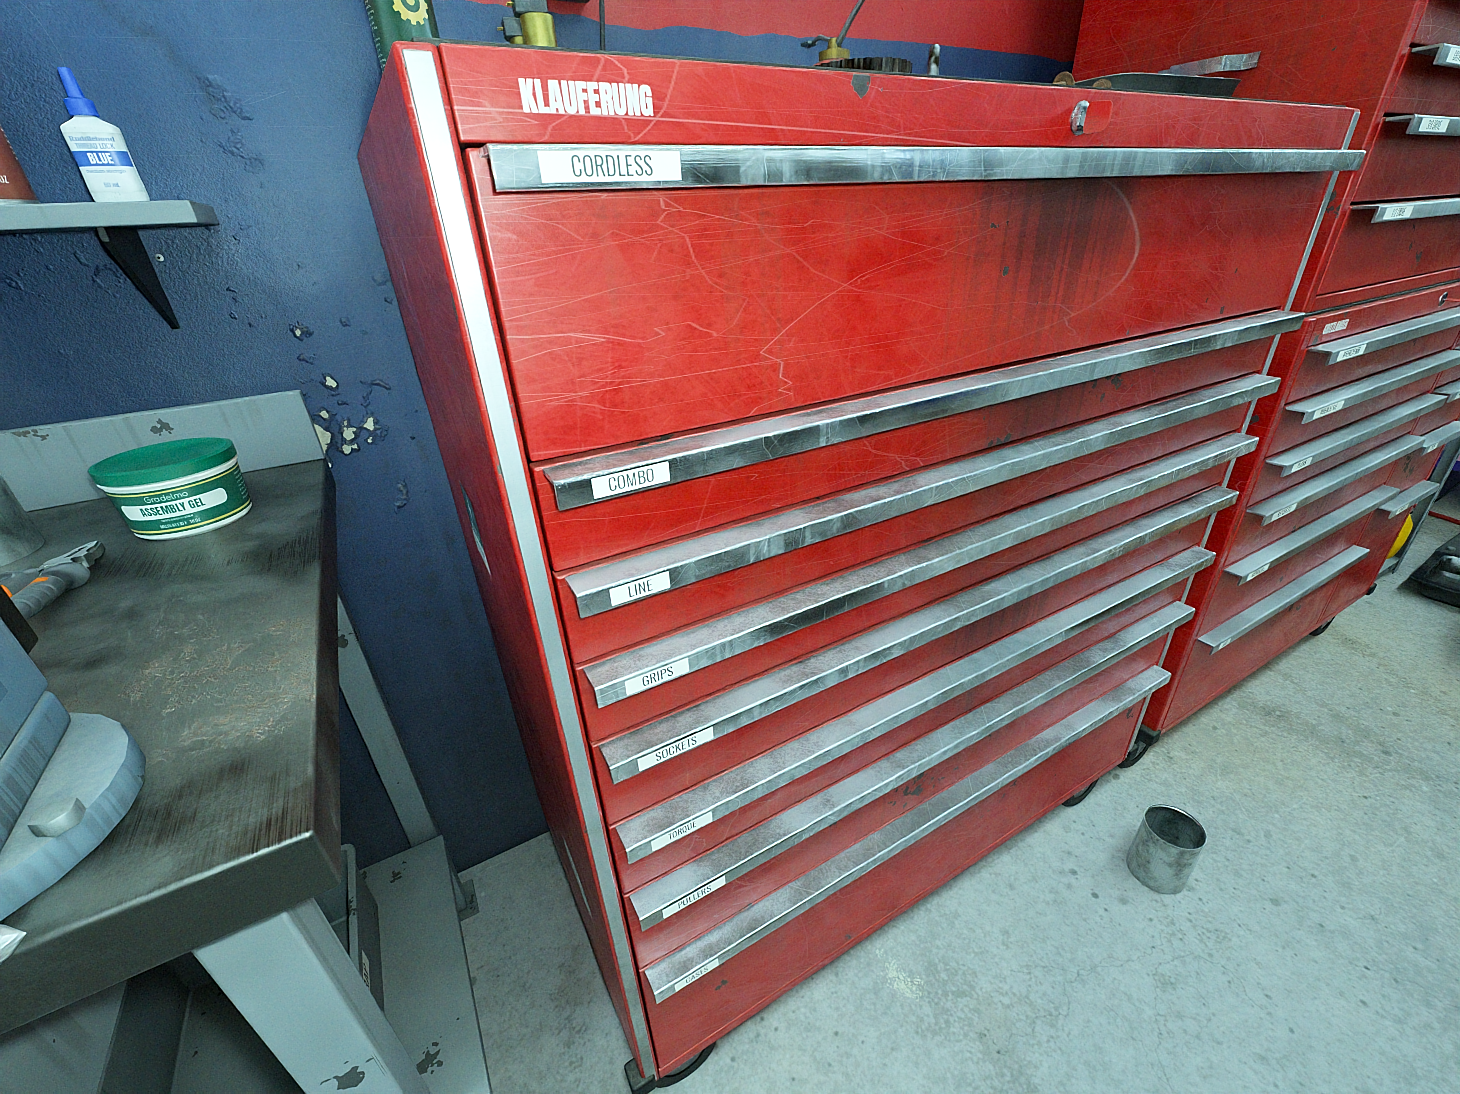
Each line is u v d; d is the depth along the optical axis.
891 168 0.430
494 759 1.213
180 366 0.757
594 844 0.588
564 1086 0.956
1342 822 1.296
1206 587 1.129
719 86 0.382
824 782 0.745
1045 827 1.315
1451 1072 0.924
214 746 0.369
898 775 0.769
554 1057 0.989
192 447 0.656
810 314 0.478
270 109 0.709
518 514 0.424
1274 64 0.873
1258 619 1.245
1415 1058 0.941
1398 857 1.223
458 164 0.333
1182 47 0.956
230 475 0.651
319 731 0.384
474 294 0.359
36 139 0.634
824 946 0.918
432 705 1.102
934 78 0.453
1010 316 0.589
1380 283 1.017
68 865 0.297
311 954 0.375
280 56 0.696
